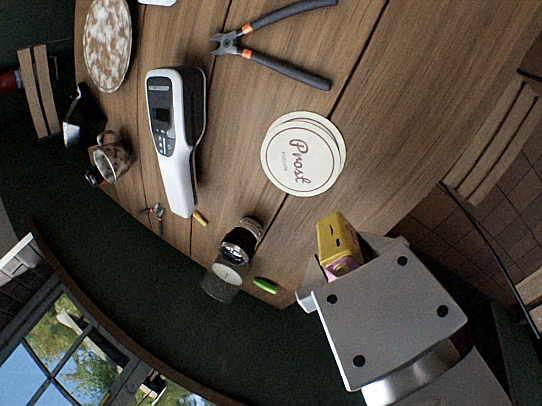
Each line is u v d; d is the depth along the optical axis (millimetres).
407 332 65
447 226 871
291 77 175
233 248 265
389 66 138
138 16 182
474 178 357
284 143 226
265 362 431
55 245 412
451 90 121
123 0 153
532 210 511
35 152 577
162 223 477
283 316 546
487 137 290
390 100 156
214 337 444
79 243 460
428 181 180
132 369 455
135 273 486
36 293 424
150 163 354
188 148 230
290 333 512
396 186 201
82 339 442
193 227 419
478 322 939
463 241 860
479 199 373
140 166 376
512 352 529
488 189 345
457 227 841
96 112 316
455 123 135
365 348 70
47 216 451
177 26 181
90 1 173
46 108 455
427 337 57
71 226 480
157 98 190
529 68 264
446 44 99
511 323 764
